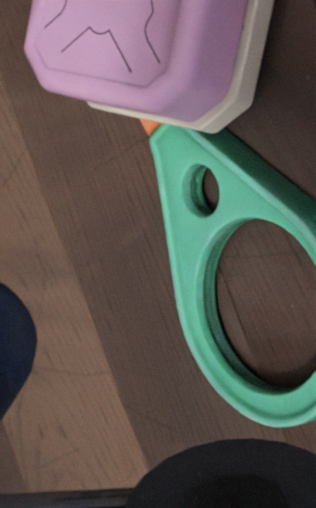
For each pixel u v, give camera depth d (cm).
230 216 28.5
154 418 33.6
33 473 38.5
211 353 29.9
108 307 34.2
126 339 33.8
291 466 8.2
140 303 33.1
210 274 30.2
